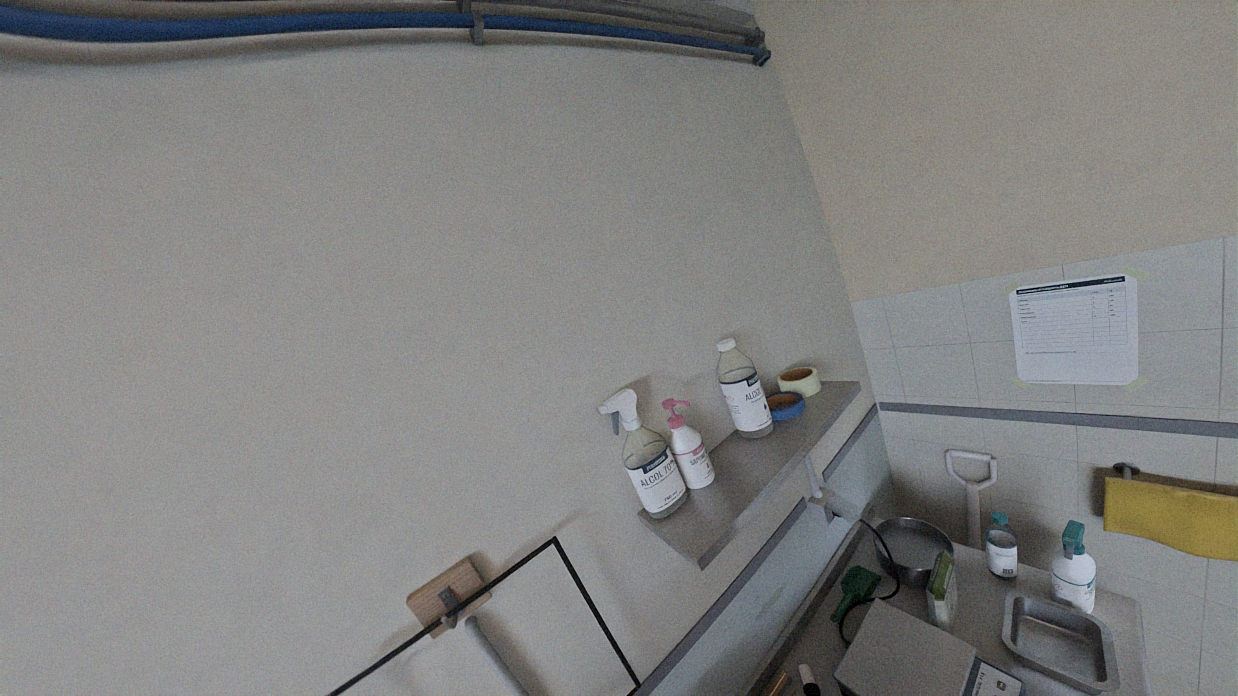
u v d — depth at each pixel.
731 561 0.723
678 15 0.658
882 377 1.075
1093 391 0.645
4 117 0.244
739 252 0.779
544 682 0.498
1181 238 0.469
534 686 0.490
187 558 0.304
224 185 0.333
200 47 0.315
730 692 0.711
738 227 0.782
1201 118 0.414
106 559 0.269
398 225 0.429
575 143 0.570
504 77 0.508
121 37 0.261
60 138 0.260
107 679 0.262
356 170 0.404
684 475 0.593
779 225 0.872
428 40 0.450
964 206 0.718
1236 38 0.378
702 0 0.714
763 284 0.821
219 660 0.309
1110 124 0.481
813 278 0.946
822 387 0.749
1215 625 0.601
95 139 0.272
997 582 0.712
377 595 0.396
